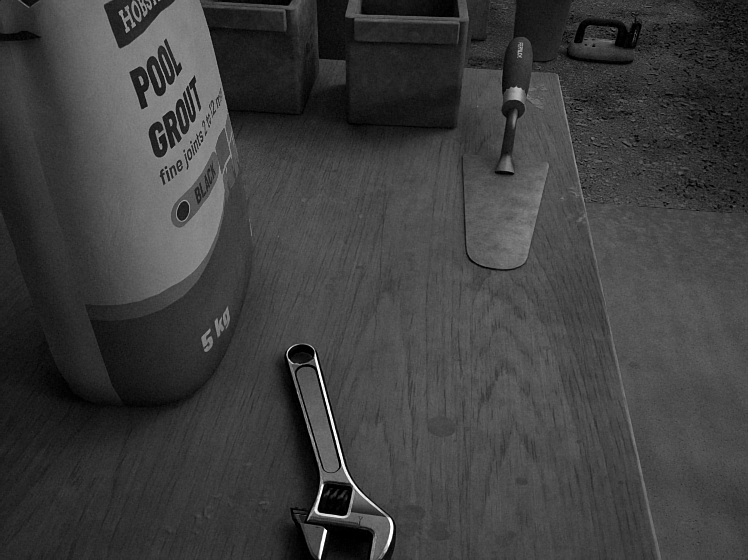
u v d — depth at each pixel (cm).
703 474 141.0
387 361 44.8
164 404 40.9
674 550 128.1
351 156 65.6
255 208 58.5
